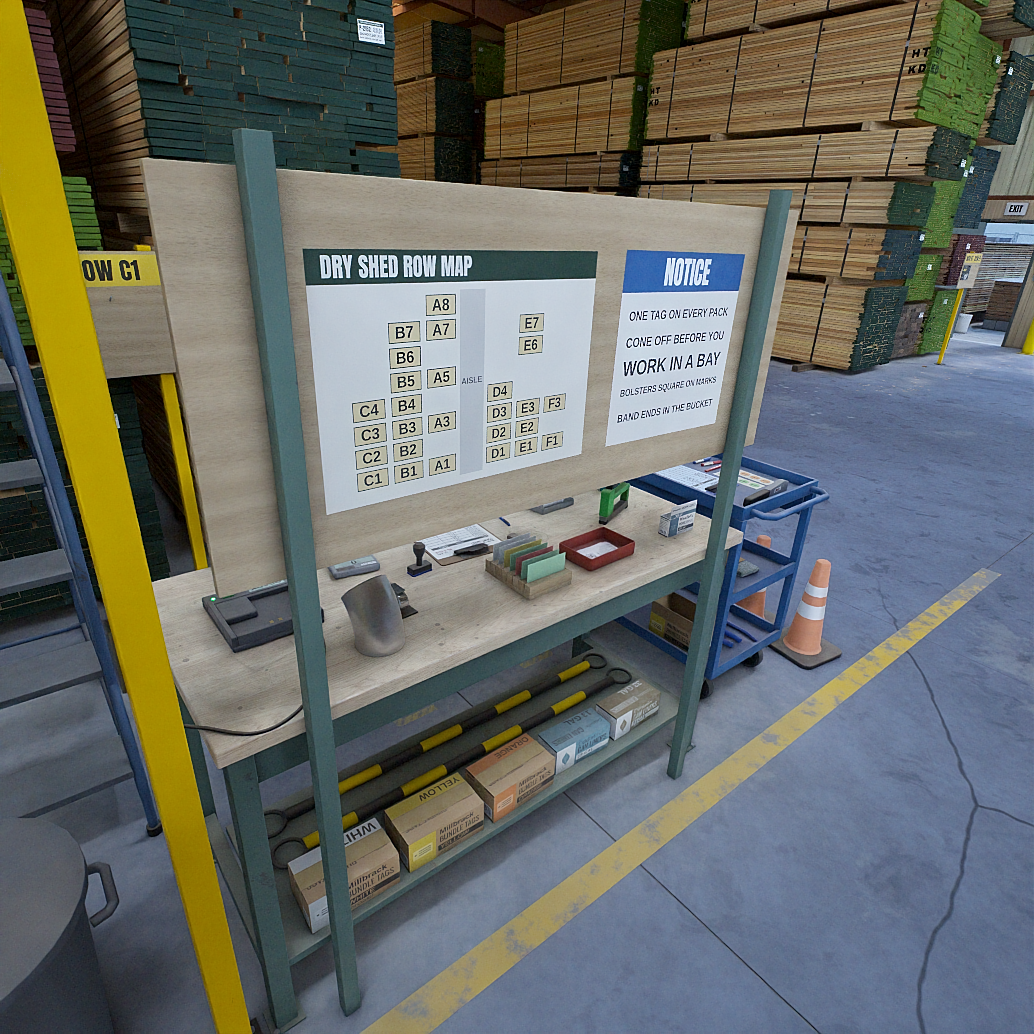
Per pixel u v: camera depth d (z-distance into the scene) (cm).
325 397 104.4
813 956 176.7
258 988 164.0
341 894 142.2
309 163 288.6
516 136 1332.3
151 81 250.1
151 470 439.6
